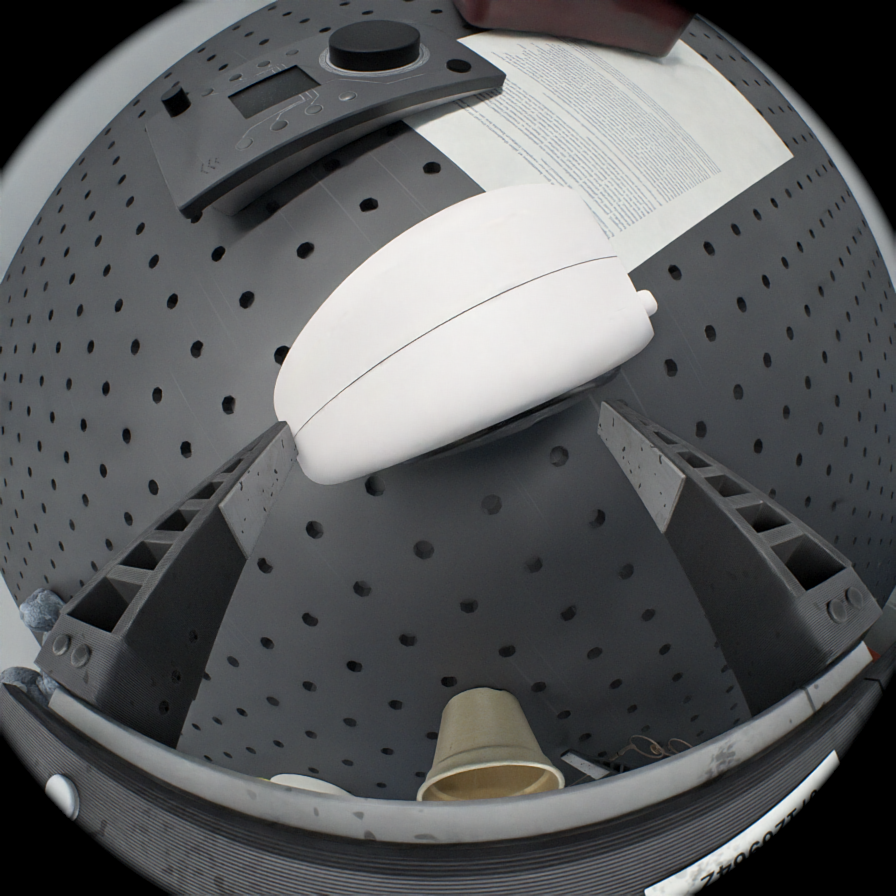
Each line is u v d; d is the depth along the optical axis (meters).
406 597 0.222
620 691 0.229
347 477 0.094
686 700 0.235
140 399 0.212
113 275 0.200
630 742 0.222
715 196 0.176
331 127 0.149
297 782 0.246
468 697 0.220
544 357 0.054
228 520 0.068
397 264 0.056
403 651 0.228
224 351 0.206
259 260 0.198
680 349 0.196
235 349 0.206
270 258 0.198
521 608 0.221
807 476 0.201
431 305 0.056
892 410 0.181
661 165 0.176
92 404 0.215
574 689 0.229
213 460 0.216
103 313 0.205
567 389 0.059
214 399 0.210
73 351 0.210
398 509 0.215
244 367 0.207
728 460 0.203
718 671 0.227
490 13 0.131
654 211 0.183
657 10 0.079
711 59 0.137
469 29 0.161
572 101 0.172
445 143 0.183
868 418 0.188
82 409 0.216
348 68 0.140
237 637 0.233
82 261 0.198
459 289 0.054
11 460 0.232
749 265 0.182
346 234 0.195
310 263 0.198
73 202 0.188
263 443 0.091
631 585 0.217
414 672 0.230
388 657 0.229
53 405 0.217
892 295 0.157
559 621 0.221
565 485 0.210
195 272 0.200
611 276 0.053
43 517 0.234
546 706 0.232
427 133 0.182
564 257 0.051
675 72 0.152
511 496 0.212
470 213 0.051
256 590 0.226
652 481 0.074
